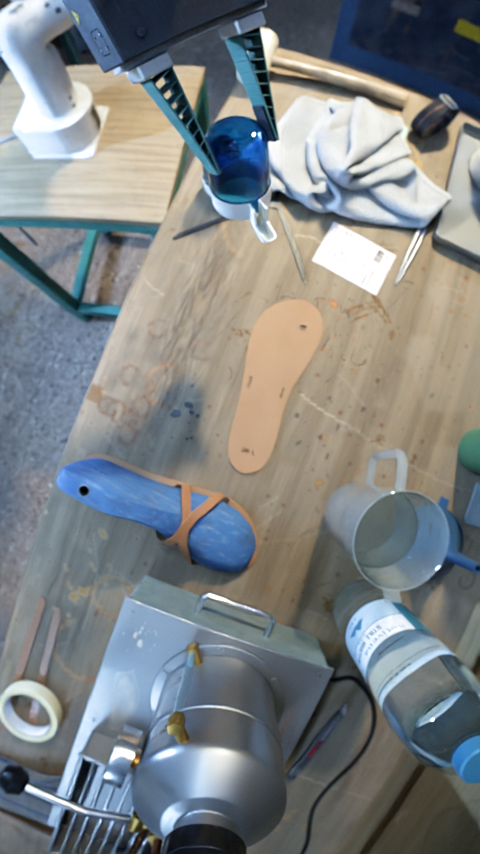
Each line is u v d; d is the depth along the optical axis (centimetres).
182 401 54.7
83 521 53.6
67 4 19.6
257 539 53.1
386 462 54.3
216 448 54.3
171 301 55.7
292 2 154.7
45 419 140.6
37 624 52.4
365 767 51.1
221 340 55.3
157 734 29.8
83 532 53.5
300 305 55.4
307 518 53.8
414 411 54.7
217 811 23.5
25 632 52.5
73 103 57.7
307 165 56.6
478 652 47.4
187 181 56.9
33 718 51.3
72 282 144.0
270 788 25.7
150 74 22.7
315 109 57.0
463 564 42.5
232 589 53.1
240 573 53.3
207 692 34.3
